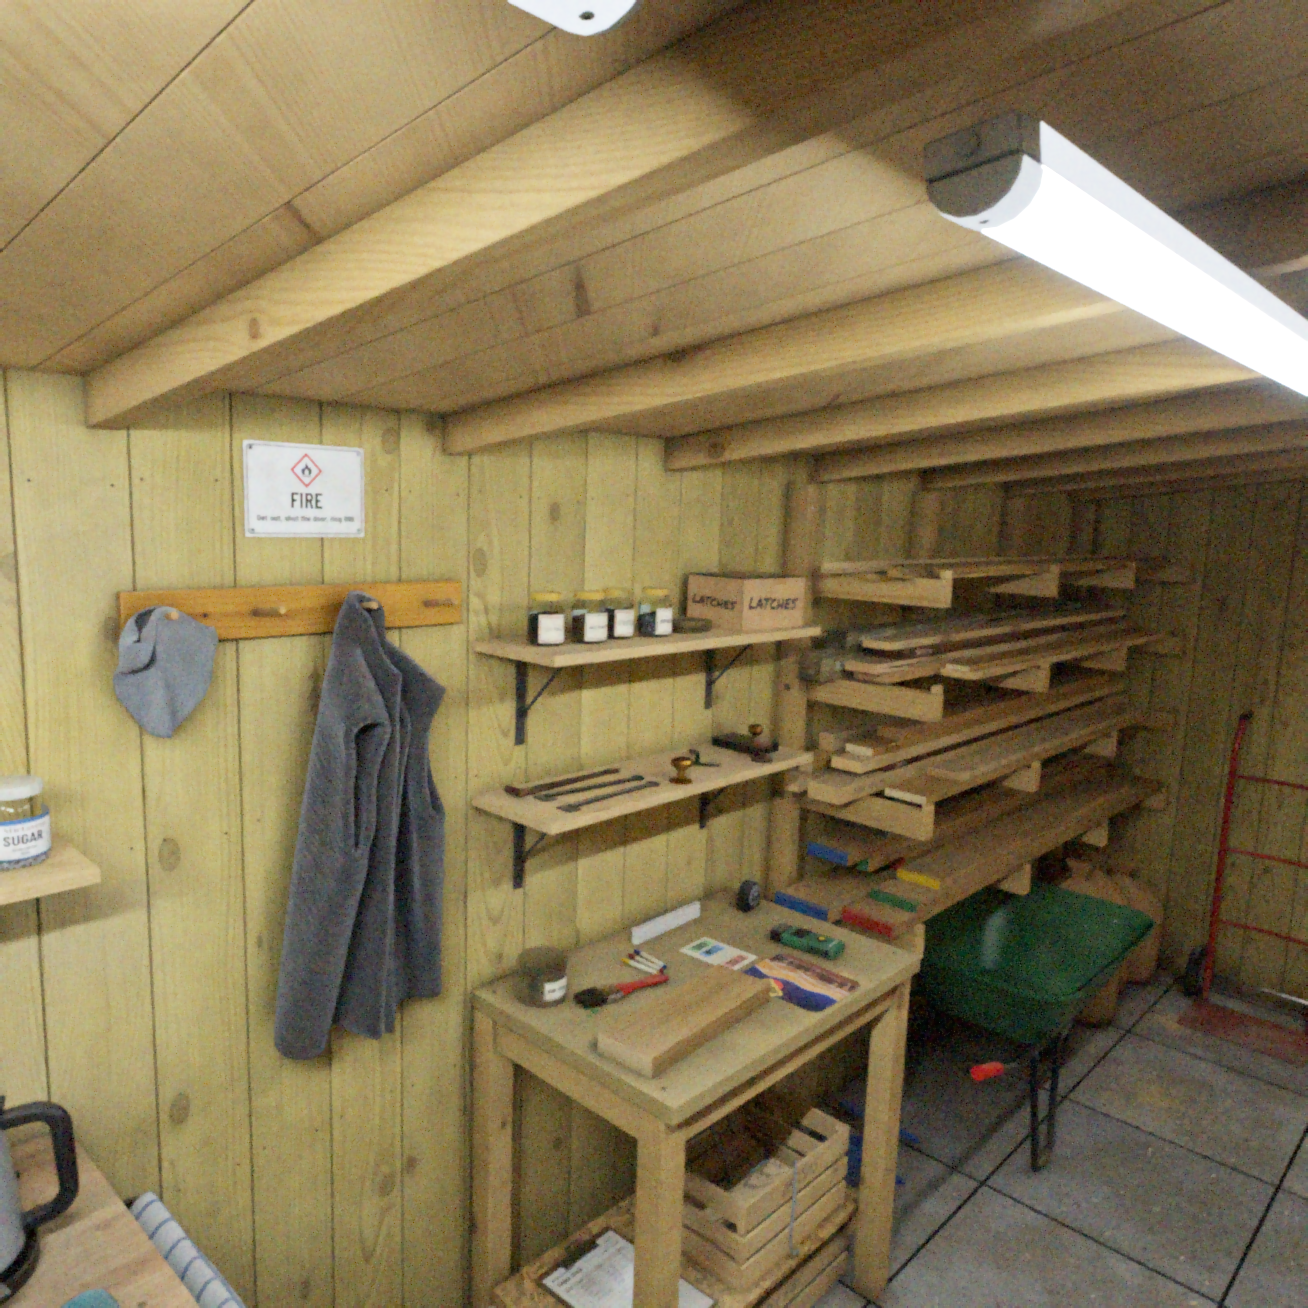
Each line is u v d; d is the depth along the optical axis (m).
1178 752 4.064
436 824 1.753
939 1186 2.779
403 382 1.527
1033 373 1.669
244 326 1.041
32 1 0.544
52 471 1.372
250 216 0.855
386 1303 1.981
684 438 2.208
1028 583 2.898
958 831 3.081
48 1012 1.456
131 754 1.495
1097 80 0.696
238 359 1.061
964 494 3.330
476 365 1.442
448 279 0.835
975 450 2.371
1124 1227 2.642
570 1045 1.838
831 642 2.660
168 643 1.432
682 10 0.585
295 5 0.560
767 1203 2.124
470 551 1.898
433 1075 1.995
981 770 2.777
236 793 1.622
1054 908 3.456
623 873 2.335
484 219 0.759
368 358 1.368
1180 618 4.016
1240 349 1.038
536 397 1.635
